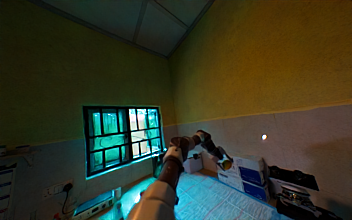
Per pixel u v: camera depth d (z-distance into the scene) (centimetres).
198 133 58.9
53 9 107.3
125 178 123.0
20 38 95.1
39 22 102.7
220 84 110.8
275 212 68.1
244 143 95.1
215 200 80.5
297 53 69.7
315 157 66.6
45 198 88.1
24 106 90.1
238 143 99.2
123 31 133.9
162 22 128.3
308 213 49.1
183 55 155.6
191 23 134.4
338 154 61.3
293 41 70.9
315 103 65.5
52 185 91.4
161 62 181.2
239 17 94.2
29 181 86.8
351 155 58.9
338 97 60.5
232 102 101.9
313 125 66.0
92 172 112.2
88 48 120.0
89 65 118.0
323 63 63.2
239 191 87.1
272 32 78.2
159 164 124.9
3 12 93.6
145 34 140.6
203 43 125.4
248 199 78.1
